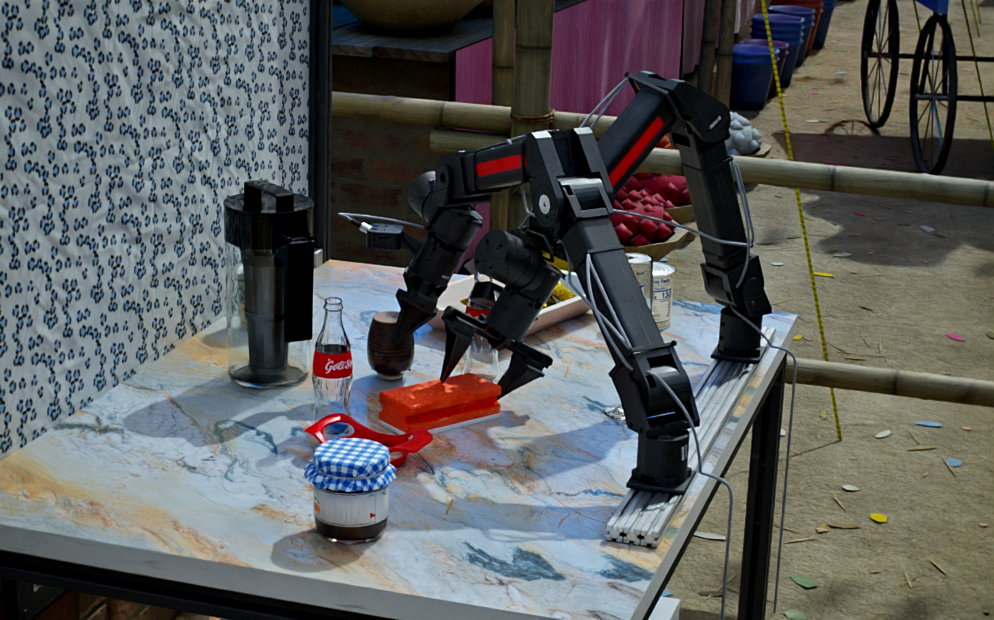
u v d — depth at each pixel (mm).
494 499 2272
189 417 2497
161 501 2227
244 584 2071
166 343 2739
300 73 3101
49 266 2386
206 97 2771
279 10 2988
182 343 2789
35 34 2285
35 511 2183
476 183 2503
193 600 2111
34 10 2276
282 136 3061
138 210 2605
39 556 2142
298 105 3109
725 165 2622
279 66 3015
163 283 2707
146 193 2623
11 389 2330
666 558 2147
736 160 3871
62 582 2154
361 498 2112
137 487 2264
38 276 2363
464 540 2154
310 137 3165
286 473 2325
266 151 3006
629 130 2519
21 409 2359
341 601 2042
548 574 2076
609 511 2249
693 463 2350
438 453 2408
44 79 2319
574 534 2181
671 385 2250
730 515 2277
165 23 2615
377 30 5735
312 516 2203
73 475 2292
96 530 2140
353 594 2035
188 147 2733
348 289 3083
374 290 3083
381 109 4044
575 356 2797
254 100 2938
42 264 2369
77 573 2155
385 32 5721
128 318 2614
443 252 2594
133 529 2147
